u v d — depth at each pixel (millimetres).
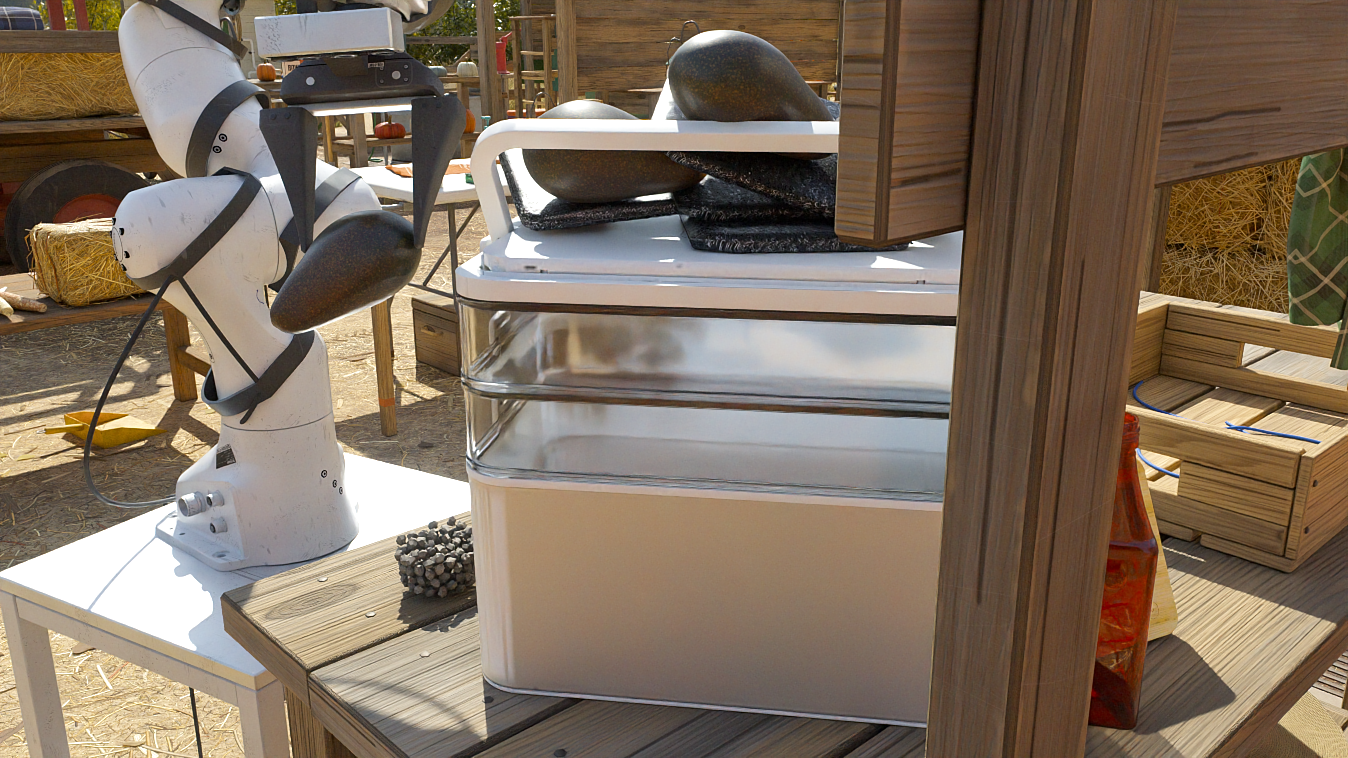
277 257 1082
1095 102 326
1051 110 324
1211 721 691
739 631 680
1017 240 340
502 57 11535
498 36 15140
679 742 669
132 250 1019
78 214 5101
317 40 722
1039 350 342
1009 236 342
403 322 4978
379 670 745
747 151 645
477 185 693
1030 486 355
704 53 631
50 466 3351
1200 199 4165
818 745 667
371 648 772
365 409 3840
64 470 3320
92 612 1057
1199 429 902
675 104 692
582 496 668
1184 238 4274
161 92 1117
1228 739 678
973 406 364
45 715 1173
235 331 1080
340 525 1184
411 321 4995
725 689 694
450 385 4096
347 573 878
